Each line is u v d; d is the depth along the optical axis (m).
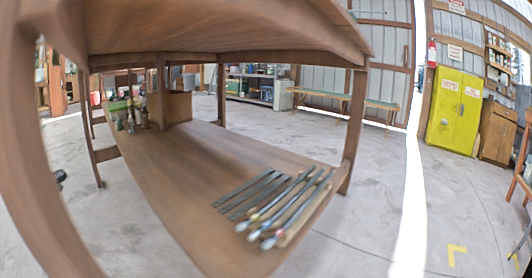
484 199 0.658
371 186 1.192
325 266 0.633
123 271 0.492
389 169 1.416
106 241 0.599
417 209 0.867
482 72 1.299
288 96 3.566
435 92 1.847
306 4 0.308
